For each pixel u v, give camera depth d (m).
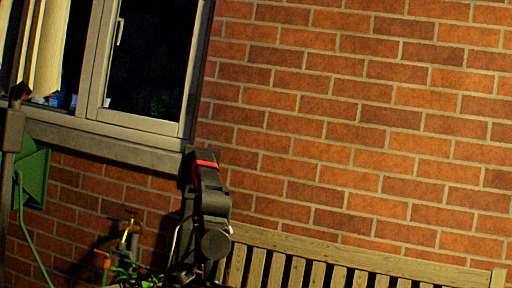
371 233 2.592
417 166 2.574
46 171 3.030
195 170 1.673
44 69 1.964
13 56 1.936
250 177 2.754
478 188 2.502
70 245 2.967
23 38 1.886
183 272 1.460
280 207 2.704
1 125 1.932
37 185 2.997
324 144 2.684
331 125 2.685
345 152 2.657
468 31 2.579
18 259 3.049
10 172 1.957
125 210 2.832
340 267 2.549
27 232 3.047
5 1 1.898
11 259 3.062
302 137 2.712
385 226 2.581
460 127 2.547
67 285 2.952
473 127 2.534
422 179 2.563
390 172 2.600
